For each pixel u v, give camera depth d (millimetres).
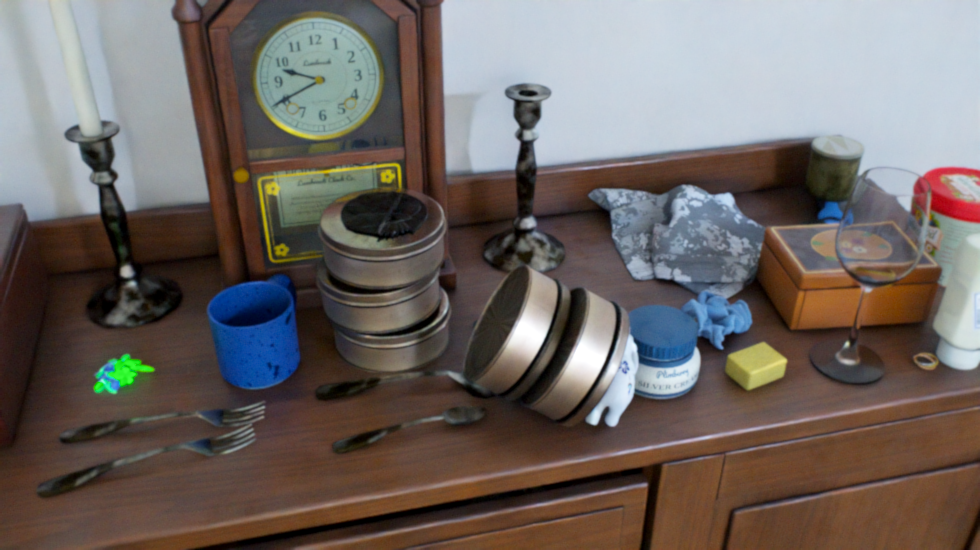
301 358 954
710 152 1232
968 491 1021
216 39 850
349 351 937
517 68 1136
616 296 1056
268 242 979
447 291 1064
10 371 864
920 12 1236
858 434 916
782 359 915
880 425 918
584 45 1142
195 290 1065
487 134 1174
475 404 892
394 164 967
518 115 1027
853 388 914
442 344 960
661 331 889
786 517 964
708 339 984
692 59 1189
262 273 992
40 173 1060
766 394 905
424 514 844
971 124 1361
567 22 1120
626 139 1229
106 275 1093
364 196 933
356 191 952
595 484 877
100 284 1076
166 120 1063
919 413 913
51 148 1048
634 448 841
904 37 1251
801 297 968
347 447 836
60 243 1072
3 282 884
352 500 787
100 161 932
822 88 1262
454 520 840
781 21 1192
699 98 1223
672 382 883
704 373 934
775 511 953
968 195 1033
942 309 921
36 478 806
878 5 1214
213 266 1111
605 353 795
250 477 807
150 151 1078
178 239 1106
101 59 1010
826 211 1193
